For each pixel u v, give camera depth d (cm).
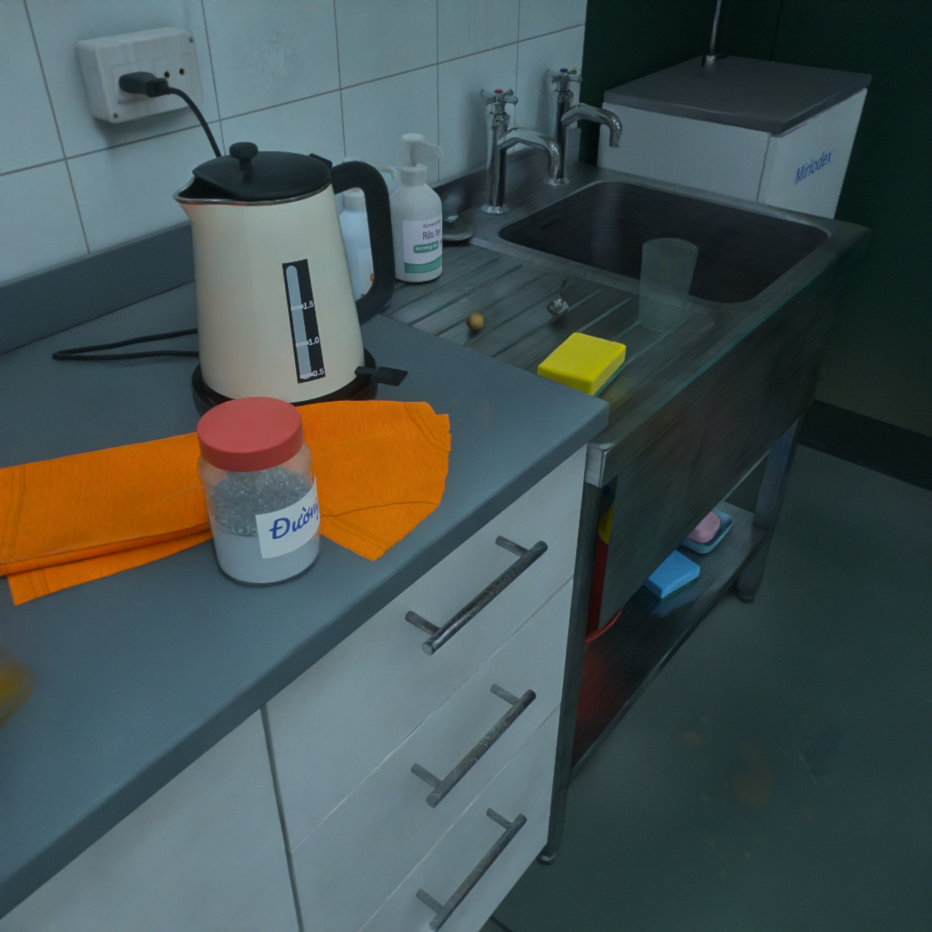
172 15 98.6
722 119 155.6
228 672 60.8
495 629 92.6
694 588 163.6
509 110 151.0
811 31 192.7
